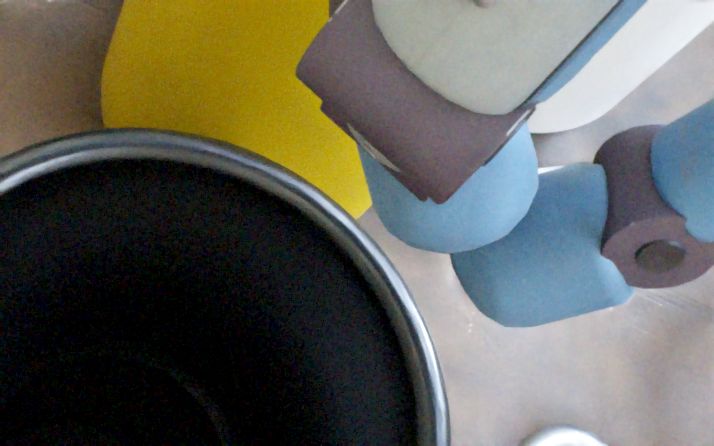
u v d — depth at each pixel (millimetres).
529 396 367
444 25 101
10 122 345
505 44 99
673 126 167
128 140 202
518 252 175
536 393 368
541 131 380
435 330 364
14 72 350
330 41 109
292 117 274
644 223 165
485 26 99
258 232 214
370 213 370
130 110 320
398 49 105
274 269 217
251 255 217
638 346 383
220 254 219
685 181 163
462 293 371
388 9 104
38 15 357
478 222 151
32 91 350
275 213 211
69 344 234
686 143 163
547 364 372
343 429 215
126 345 240
